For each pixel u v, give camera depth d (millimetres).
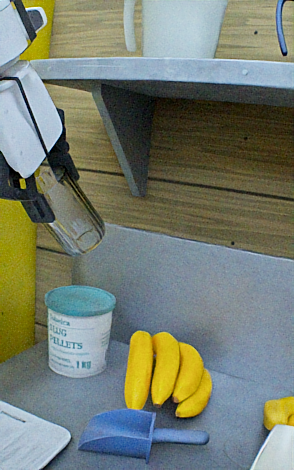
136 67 529
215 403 648
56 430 521
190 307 751
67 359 675
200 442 508
